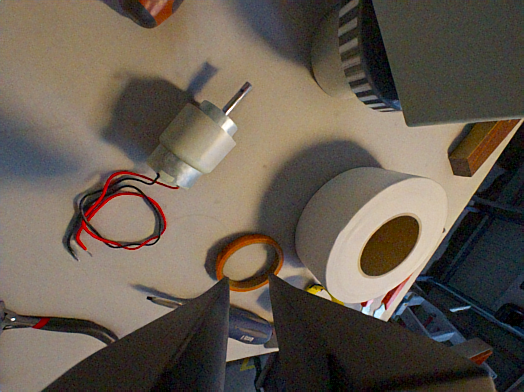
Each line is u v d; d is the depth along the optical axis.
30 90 0.103
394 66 0.091
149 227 0.152
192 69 0.123
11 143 0.108
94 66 0.107
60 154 0.117
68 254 0.139
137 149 0.129
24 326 0.144
